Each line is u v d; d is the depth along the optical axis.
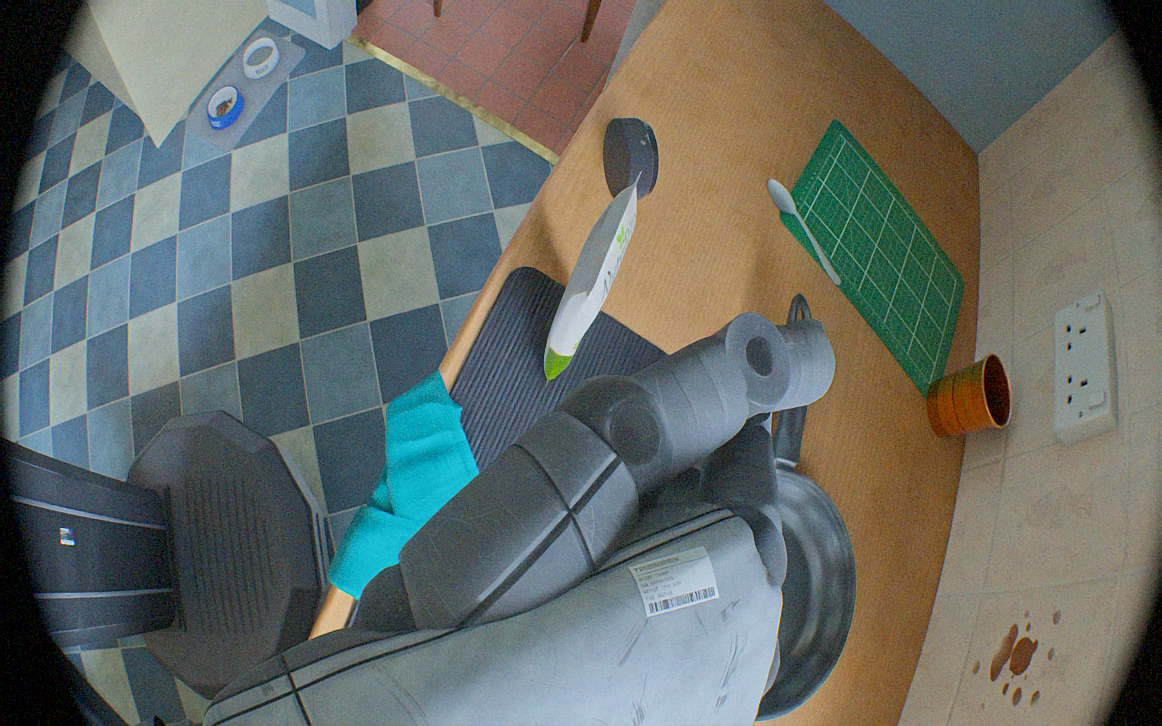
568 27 1.768
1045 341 0.508
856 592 0.508
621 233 0.331
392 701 0.069
